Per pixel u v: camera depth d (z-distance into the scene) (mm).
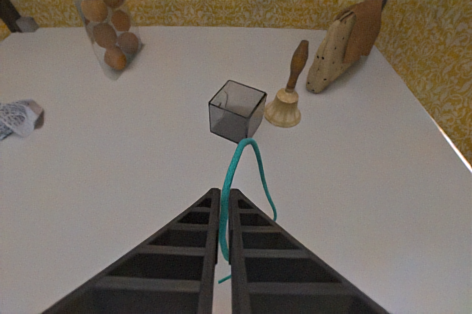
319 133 425
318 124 439
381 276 277
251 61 573
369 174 370
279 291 52
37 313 247
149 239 69
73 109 457
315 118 449
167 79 521
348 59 437
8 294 257
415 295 263
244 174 367
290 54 598
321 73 443
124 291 51
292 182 360
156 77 526
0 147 393
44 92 490
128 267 61
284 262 65
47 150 391
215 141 409
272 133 423
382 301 260
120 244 297
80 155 385
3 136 401
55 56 583
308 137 418
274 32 676
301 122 442
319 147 404
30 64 560
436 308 255
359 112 463
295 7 643
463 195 348
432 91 457
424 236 308
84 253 288
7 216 316
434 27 450
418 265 284
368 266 284
